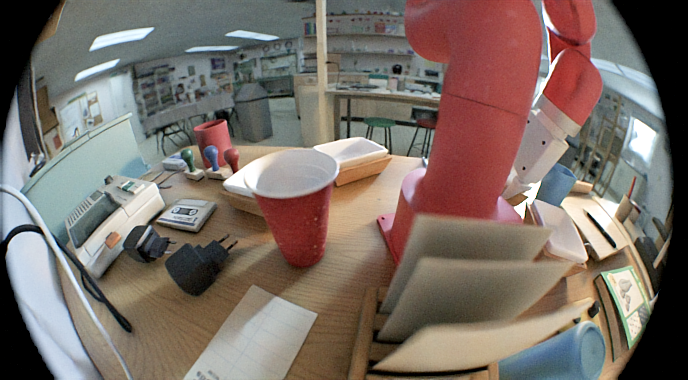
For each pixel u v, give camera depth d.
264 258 0.213
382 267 0.203
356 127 3.163
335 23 2.926
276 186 0.197
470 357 0.053
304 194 0.132
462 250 0.074
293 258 0.191
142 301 0.140
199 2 1.499
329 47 3.241
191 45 3.644
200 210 0.266
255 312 0.157
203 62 5.439
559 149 0.152
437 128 0.152
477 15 0.072
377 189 0.328
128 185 0.236
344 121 3.495
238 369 0.110
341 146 0.382
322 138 1.775
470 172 0.131
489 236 0.067
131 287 0.149
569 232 0.160
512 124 0.099
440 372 0.084
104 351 0.065
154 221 0.255
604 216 0.184
